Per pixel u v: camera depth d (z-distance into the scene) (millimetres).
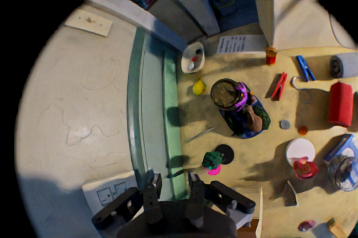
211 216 65
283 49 154
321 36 70
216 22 882
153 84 279
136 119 236
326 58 98
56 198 77
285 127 196
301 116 172
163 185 321
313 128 160
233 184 288
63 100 91
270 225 235
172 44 300
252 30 177
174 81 333
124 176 184
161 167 317
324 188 150
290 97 178
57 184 84
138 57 211
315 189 164
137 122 240
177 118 356
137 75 222
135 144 237
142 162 255
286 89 179
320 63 113
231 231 51
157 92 295
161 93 309
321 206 151
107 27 110
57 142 90
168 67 302
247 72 220
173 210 71
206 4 668
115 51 157
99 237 130
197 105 315
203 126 314
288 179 205
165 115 313
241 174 272
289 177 203
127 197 79
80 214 111
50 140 78
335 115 102
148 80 261
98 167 162
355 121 89
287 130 196
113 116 190
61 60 62
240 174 274
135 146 237
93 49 111
